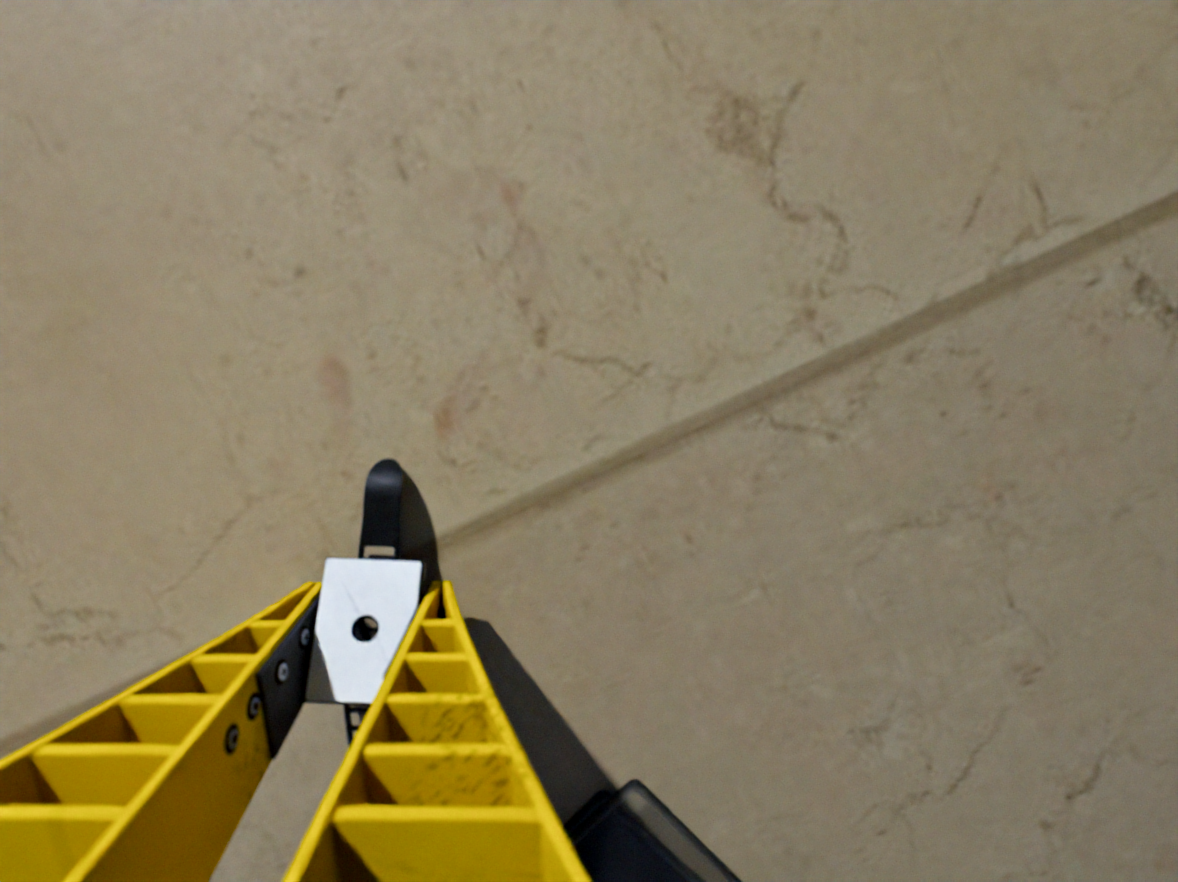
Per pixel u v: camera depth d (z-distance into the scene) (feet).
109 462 0.543
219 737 0.382
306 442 0.539
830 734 0.563
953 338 0.525
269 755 0.438
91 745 0.360
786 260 0.519
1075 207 0.513
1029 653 0.553
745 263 0.520
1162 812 0.568
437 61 0.505
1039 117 0.505
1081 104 0.504
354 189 0.516
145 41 0.506
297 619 0.481
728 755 0.566
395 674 0.412
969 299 0.521
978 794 0.568
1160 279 0.518
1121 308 0.521
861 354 0.527
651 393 0.532
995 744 0.563
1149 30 0.498
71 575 0.554
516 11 0.501
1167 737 0.560
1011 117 0.506
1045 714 0.559
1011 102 0.504
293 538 0.549
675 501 0.542
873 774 0.567
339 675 0.481
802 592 0.549
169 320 0.529
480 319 0.527
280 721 0.445
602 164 0.512
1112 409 0.530
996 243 0.516
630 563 0.548
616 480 0.540
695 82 0.505
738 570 0.548
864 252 0.518
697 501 0.542
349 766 0.339
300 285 0.525
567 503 0.543
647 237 0.518
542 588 0.551
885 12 0.498
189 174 0.516
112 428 0.540
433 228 0.519
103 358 0.533
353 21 0.503
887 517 0.542
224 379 0.534
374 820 0.309
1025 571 0.545
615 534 0.545
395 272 0.523
